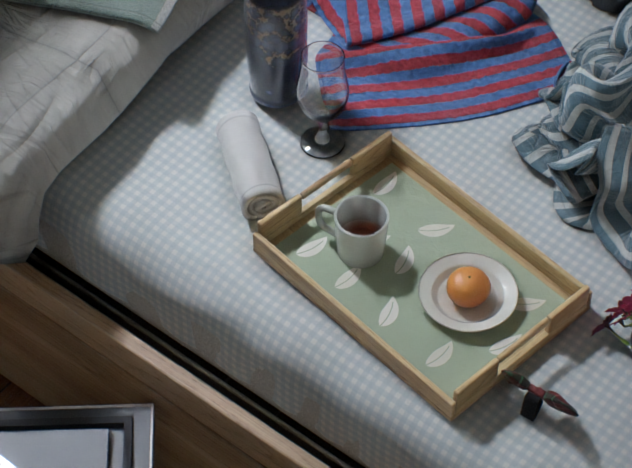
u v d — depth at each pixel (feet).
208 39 9.515
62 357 9.510
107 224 8.796
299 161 8.987
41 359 9.715
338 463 8.590
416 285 8.454
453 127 9.131
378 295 8.417
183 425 9.052
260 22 8.715
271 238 8.616
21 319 9.545
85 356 9.304
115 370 9.168
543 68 9.377
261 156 8.770
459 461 7.970
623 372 8.186
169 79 9.332
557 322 8.207
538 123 8.987
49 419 8.959
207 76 9.346
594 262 8.585
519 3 9.506
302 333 8.336
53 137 8.618
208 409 8.741
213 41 9.504
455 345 8.237
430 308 8.306
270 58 8.878
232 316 8.482
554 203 8.791
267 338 8.403
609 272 8.545
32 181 8.606
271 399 8.664
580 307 8.300
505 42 9.415
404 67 9.295
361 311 8.359
